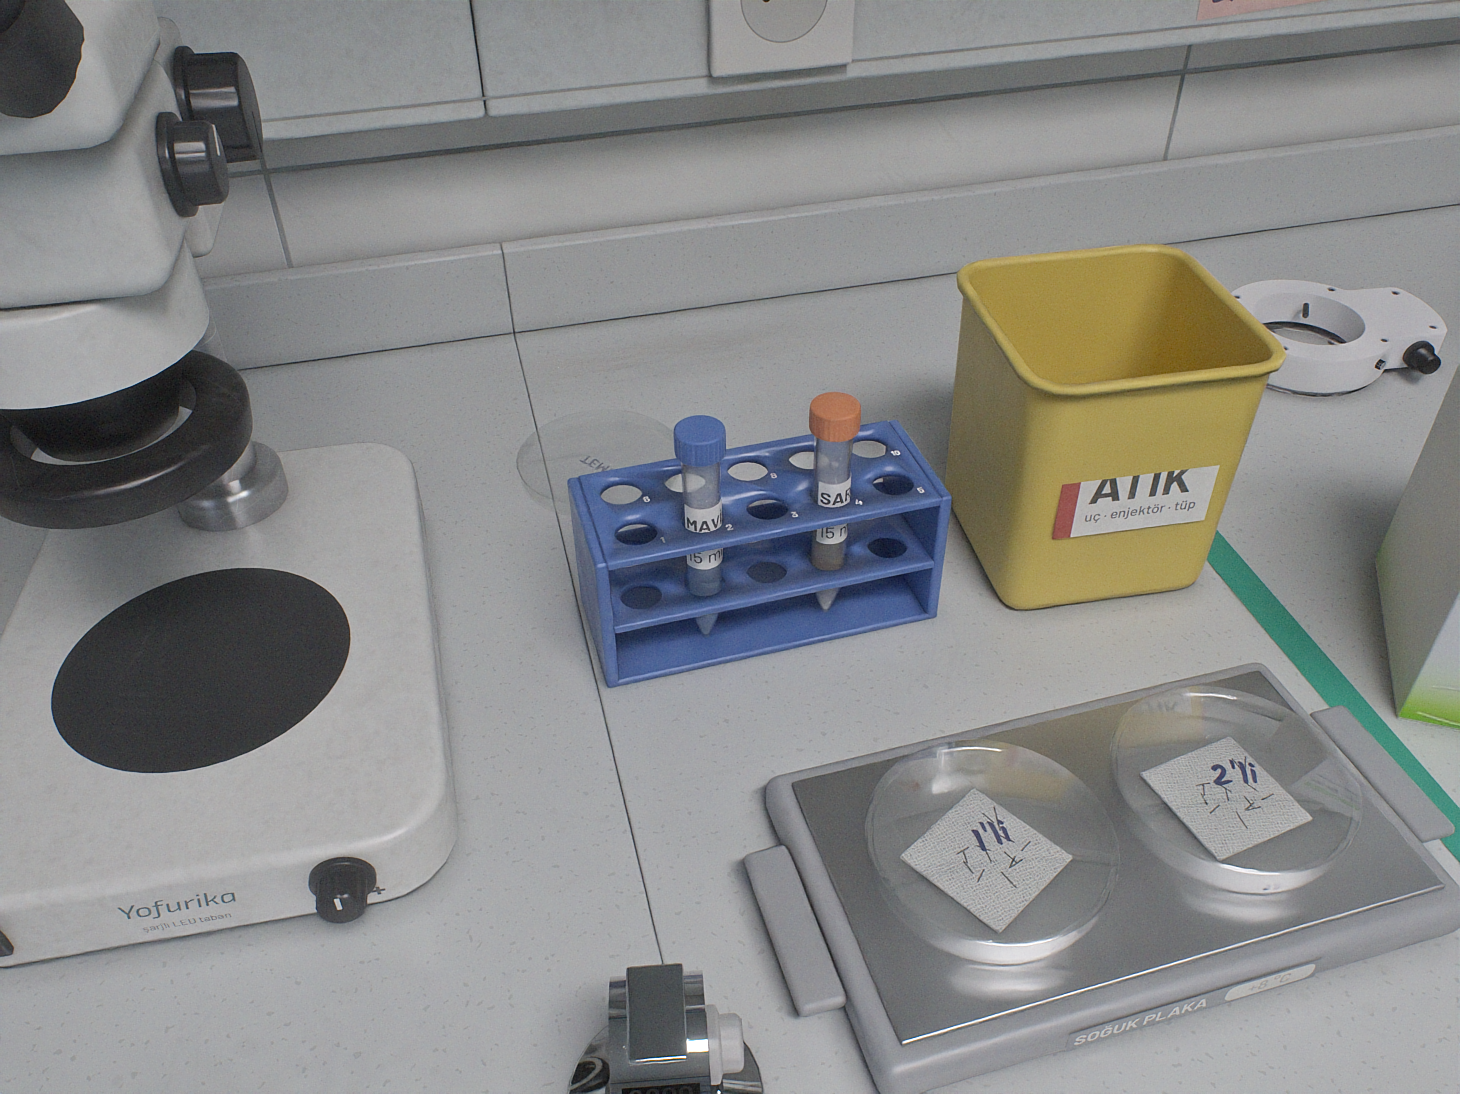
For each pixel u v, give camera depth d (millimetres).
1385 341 741
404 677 512
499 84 681
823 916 454
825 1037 437
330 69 655
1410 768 526
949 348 794
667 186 795
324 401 756
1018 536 572
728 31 685
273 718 494
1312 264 875
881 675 572
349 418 742
